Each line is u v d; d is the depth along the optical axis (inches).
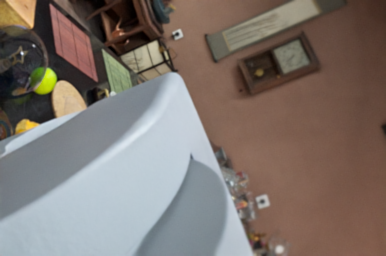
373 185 90.97
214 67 129.77
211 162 3.18
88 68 38.78
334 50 109.29
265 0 127.64
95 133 2.27
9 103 24.45
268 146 111.10
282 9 122.59
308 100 109.02
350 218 91.45
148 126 2.05
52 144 2.56
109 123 2.38
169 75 3.32
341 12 111.58
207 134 122.98
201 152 2.92
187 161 2.38
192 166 2.41
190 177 2.26
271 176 107.54
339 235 91.48
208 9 138.73
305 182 101.61
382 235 85.20
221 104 123.94
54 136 2.85
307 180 101.50
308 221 97.38
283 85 114.83
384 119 94.86
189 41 138.47
